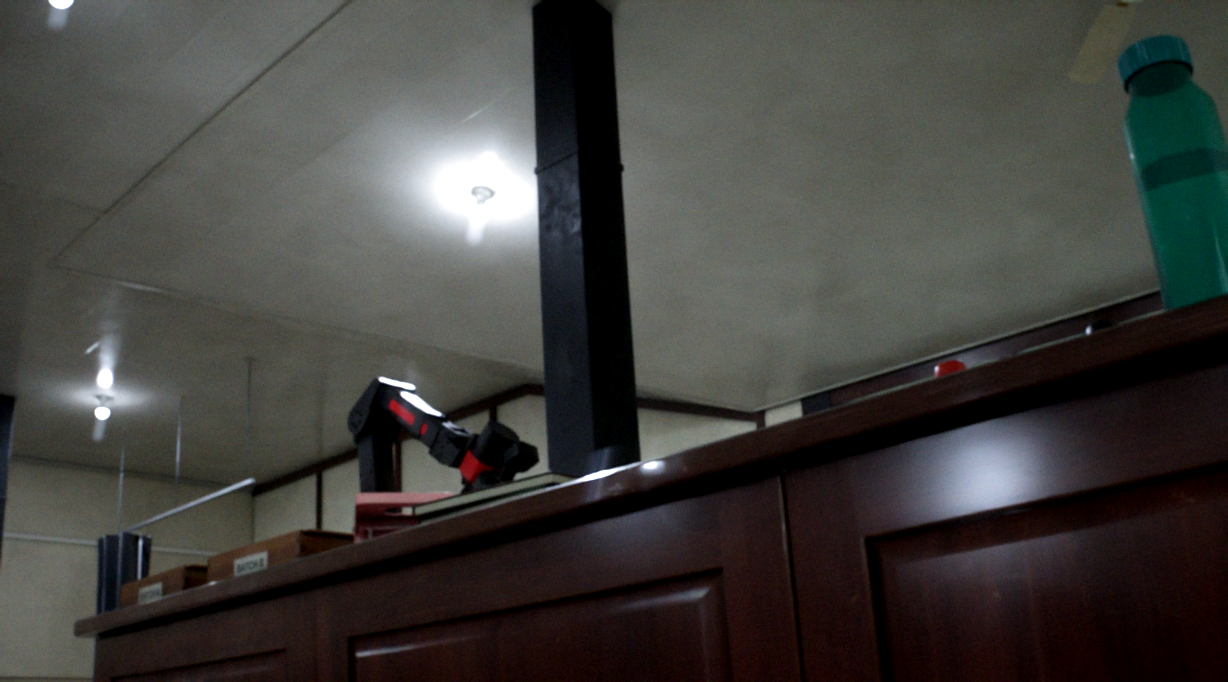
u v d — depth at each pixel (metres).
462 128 4.297
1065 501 0.731
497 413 8.109
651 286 5.325
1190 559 0.664
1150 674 0.667
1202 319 0.656
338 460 9.350
